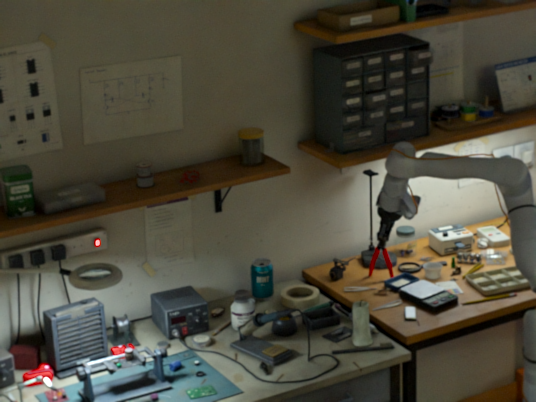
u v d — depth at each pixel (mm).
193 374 3487
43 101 3503
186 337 3700
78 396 3400
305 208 4023
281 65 3835
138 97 3637
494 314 3744
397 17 3755
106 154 3641
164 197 3555
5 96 3447
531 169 4434
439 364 4483
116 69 3581
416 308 3770
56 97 3518
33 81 3474
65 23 3472
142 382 3434
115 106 3610
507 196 3557
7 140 3485
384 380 3565
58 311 3484
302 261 4075
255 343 3622
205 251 3890
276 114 3875
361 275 4000
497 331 4573
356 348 3582
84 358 3530
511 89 4143
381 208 3778
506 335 4600
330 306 3847
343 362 3524
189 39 3665
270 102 3853
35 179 3558
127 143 3663
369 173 4019
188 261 3866
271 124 3877
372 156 3802
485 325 3767
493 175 3513
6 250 3558
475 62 4185
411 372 3672
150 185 3621
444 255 4116
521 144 4369
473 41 4157
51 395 3407
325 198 4049
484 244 4144
